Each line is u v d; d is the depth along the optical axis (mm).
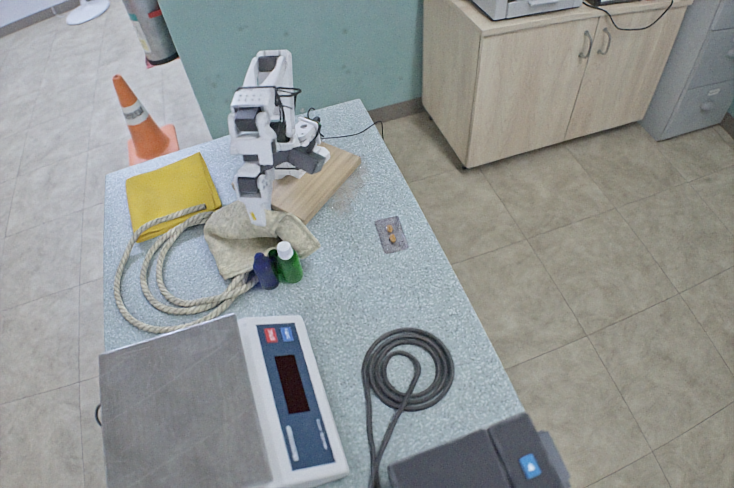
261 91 649
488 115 1795
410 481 477
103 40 3188
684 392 1444
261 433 540
